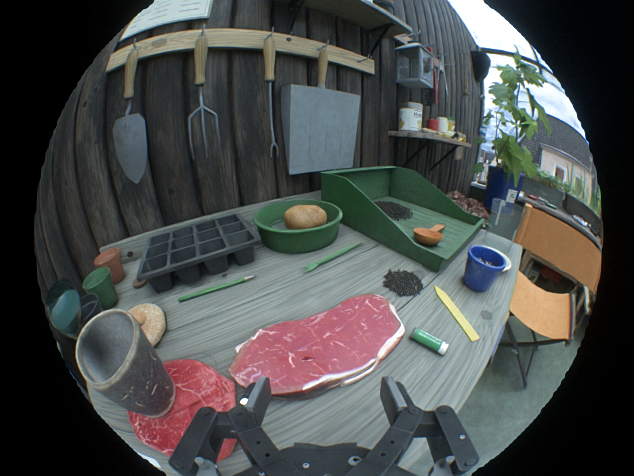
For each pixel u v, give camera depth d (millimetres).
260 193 533
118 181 308
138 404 76
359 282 322
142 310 212
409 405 90
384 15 372
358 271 349
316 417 142
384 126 711
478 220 494
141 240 366
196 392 140
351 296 293
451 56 824
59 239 217
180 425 102
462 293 278
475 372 157
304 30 400
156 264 298
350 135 569
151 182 365
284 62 419
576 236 324
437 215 580
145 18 132
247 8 288
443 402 138
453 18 713
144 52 205
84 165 233
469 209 1043
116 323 117
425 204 638
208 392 144
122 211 338
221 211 487
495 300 251
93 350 85
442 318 239
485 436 378
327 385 162
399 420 75
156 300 267
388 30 466
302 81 471
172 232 387
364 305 250
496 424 408
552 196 950
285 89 422
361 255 395
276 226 512
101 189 283
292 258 390
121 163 274
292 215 437
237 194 503
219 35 287
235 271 350
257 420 90
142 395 82
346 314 238
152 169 356
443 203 580
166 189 386
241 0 266
